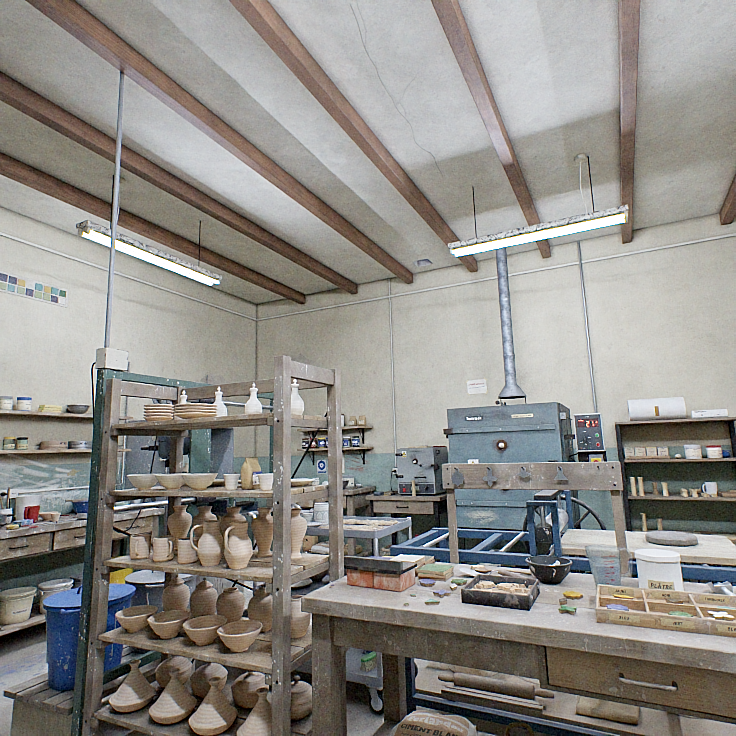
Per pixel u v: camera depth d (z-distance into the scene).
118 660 2.407
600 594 1.512
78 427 4.484
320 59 2.653
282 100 2.950
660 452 4.393
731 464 4.284
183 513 2.287
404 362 5.787
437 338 5.645
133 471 4.788
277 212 4.307
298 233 4.728
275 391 1.790
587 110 3.121
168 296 5.544
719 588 1.487
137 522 4.251
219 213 4.090
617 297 4.866
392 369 5.826
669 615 1.238
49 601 2.347
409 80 2.820
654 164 3.748
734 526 4.218
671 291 4.667
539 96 2.982
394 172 3.532
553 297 5.136
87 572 2.154
